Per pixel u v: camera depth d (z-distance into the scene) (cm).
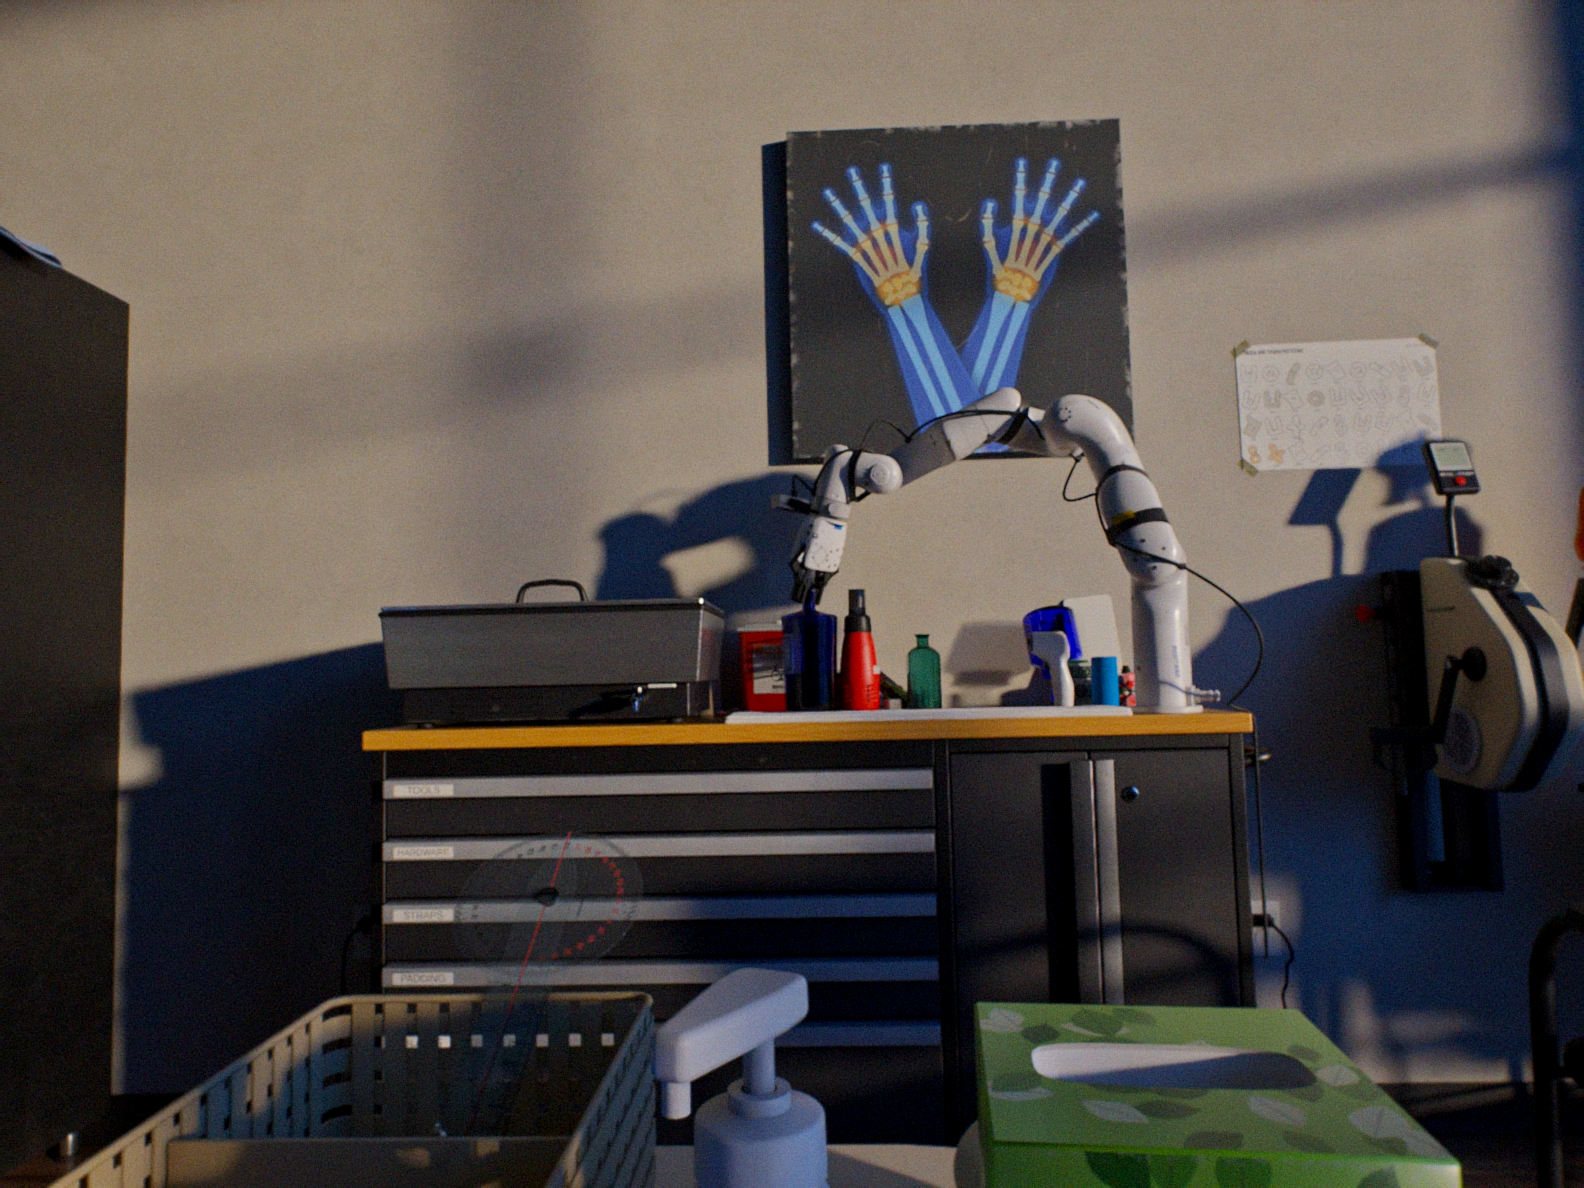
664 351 230.9
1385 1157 25.0
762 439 228.7
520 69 236.8
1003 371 224.1
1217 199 228.8
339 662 228.6
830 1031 167.1
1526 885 216.2
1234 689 221.2
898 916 170.5
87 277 237.0
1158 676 176.1
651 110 234.9
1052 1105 28.4
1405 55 229.5
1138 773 170.7
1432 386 224.0
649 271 232.3
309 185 236.6
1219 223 228.4
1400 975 215.8
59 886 209.1
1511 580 195.6
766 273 231.3
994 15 233.6
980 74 232.7
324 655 228.8
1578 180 226.2
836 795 172.3
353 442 232.0
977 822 171.1
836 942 170.6
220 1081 40.4
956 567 225.2
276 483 232.0
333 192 236.3
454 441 231.2
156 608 231.0
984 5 233.8
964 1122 167.8
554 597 227.9
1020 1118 27.6
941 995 170.2
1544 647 183.8
